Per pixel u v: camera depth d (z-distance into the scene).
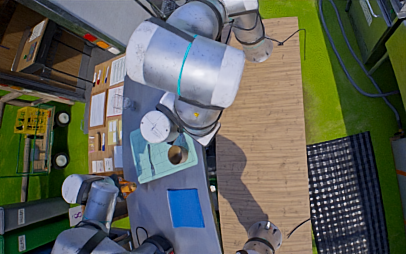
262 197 0.755
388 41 1.240
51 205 1.215
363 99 1.799
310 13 2.054
